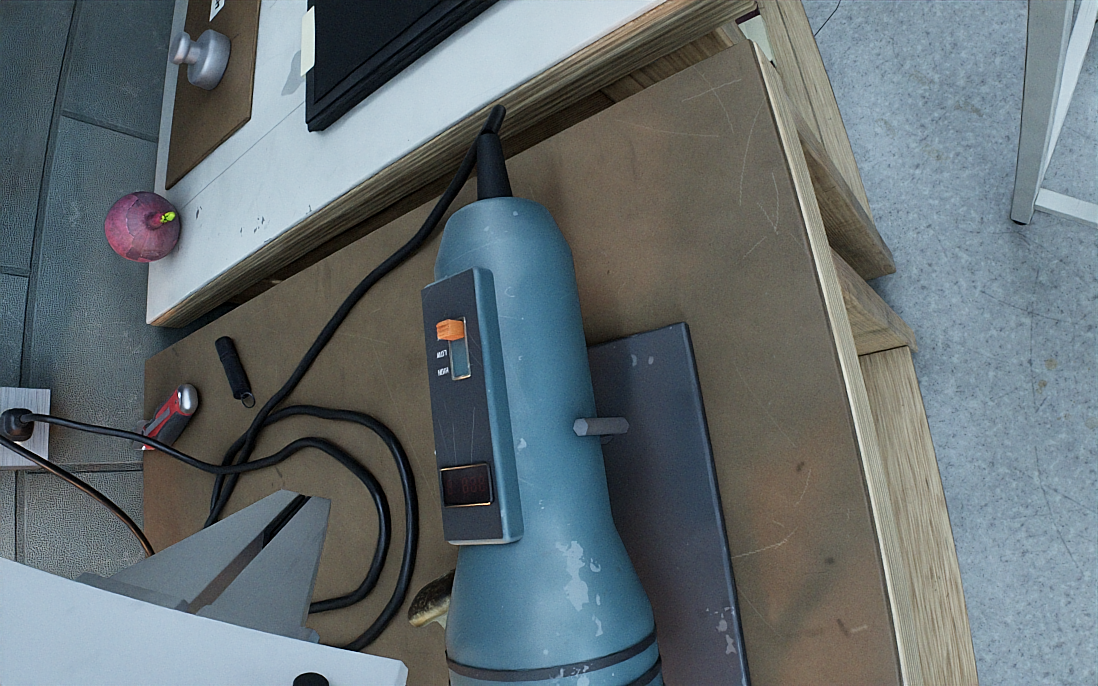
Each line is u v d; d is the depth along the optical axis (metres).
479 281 0.202
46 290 0.591
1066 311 0.826
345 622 0.367
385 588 0.348
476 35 0.360
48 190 0.613
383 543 0.346
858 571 0.201
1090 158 0.822
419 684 0.322
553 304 0.211
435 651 0.318
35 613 0.093
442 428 0.202
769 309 0.233
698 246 0.255
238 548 0.156
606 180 0.288
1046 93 0.486
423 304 0.215
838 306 0.238
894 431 0.825
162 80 0.753
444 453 0.200
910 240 0.980
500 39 0.347
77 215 0.633
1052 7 0.373
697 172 0.259
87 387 0.602
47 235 0.603
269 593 0.138
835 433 0.212
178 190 0.637
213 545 0.154
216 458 0.500
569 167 0.303
